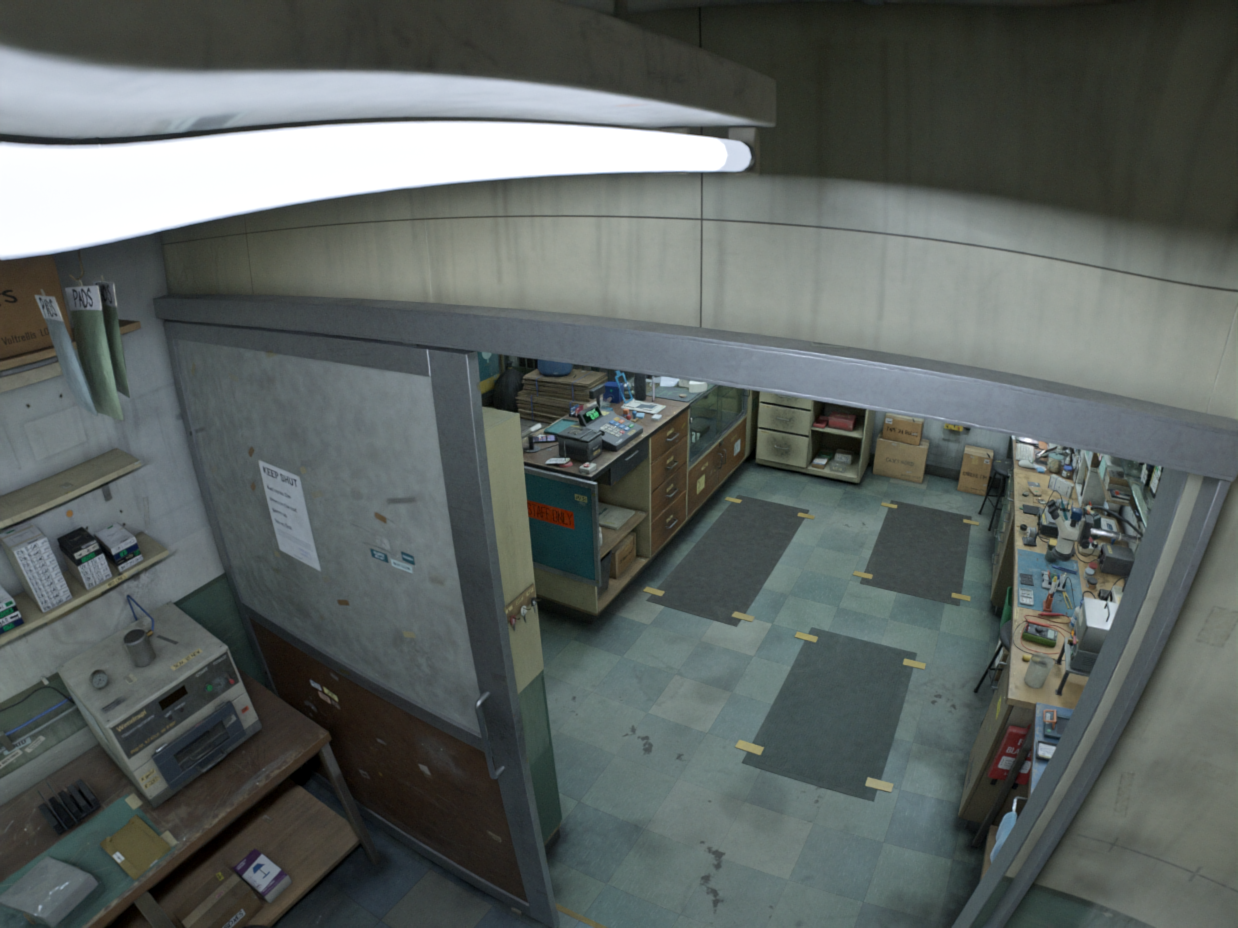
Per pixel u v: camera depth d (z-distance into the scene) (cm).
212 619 216.9
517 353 113.0
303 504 170.8
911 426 511.9
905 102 75.5
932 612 369.7
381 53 19.1
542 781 222.2
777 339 95.3
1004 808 217.4
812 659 339.8
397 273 128.4
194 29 13.5
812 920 202.5
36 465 151.7
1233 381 66.0
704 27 83.7
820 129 82.5
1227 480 65.8
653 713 309.3
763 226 91.7
